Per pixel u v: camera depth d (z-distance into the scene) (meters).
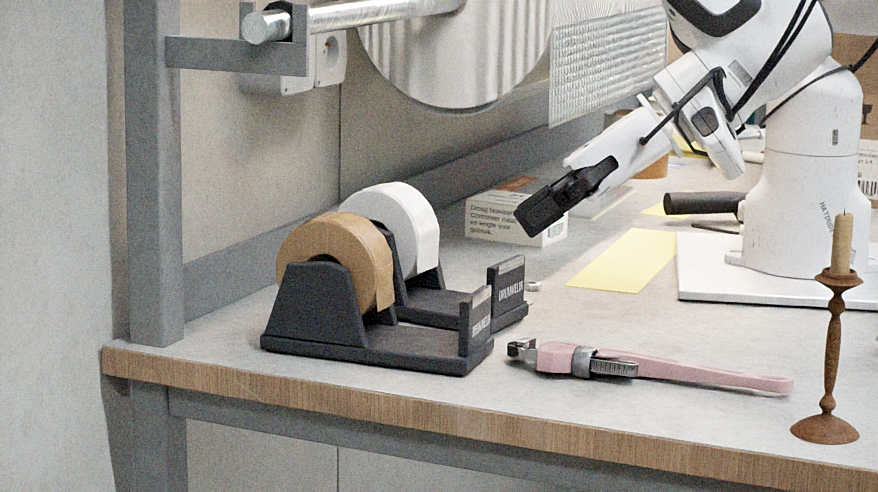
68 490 1.471
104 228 1.479
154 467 1.520
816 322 1.627
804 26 1.450
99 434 1.510
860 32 1.697
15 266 1.358
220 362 1.446
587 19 1.814
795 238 1.751
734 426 1.304
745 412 1.340
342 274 1.432
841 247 1.245
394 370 1.436
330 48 1.777
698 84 1.454
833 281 1.244
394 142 2.076
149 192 1.452
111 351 1.485
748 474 1.253
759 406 1.356
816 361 1.490
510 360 1.474
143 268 1.473
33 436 1.410
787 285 1.721
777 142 1.753
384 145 2.047
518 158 2.419
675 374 1.407
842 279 1.243
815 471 1.229
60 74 1.385
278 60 1.380
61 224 1.415
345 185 1.954
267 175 1.765
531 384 1.405
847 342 1.556
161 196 1.450
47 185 1.388
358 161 1.981
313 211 1.881
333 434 1.433
